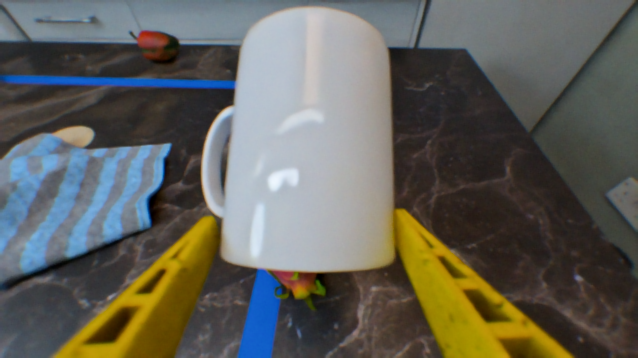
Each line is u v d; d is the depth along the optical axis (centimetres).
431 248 8.4
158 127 48.1
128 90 57.4
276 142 9.1
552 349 5.3
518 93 97.8
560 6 75.9
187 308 8.1
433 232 32.5
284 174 8.8
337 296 27.6
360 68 9.9
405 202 35.7
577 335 24.9
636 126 73.9
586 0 74.4
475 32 82.5
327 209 8.5
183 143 44.9
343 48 9.7
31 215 31.5
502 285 28.1
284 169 8.8
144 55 63.4
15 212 30.6
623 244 76.1
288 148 8.9
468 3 76.6
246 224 9.0
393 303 27.0
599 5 75.2
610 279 28.3
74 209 34.2
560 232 32.3
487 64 90.1
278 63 9.7
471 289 6.9
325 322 25.9
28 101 55.0
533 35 82.2
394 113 49.9
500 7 76.9
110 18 85.6
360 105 9.7
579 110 91.0
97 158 38.7
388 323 25.8
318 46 9.6
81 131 47.0
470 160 41.0
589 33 80.9
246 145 9.7
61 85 59.4
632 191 73.5
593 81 86.5
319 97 9.2
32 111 52.4
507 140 44.1
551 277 28.6
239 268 29.8
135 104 53.6
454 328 6.6
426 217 34.0
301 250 8.2
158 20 85.2
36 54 71.4
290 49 9.6
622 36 78.2
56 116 51.1
